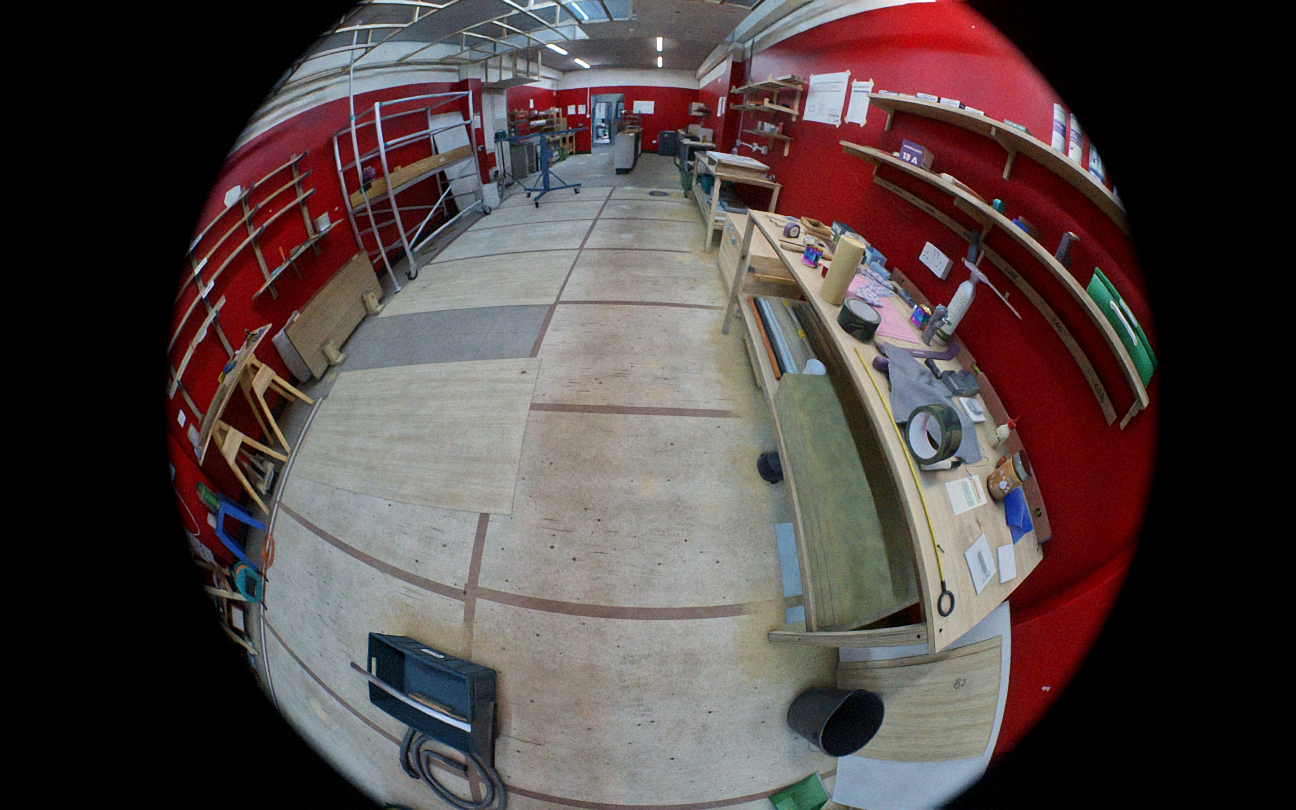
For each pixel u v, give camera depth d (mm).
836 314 763
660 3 1133
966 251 640
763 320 1518
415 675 570
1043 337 374
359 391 1416
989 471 452
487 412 1422
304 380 1374
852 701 568
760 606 954
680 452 1372
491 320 1898
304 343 1198
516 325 1870
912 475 452
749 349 1786
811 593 736
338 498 965
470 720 422
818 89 1226
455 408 1418
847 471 845
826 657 794
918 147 571
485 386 1527
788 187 2047
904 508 426
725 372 1707
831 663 773
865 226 1224
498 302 2030
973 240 528
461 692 593
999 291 530
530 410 1456
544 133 3029
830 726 548
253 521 506
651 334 1870
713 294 2220
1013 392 510
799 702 649
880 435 523
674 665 807
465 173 3291
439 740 316
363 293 1823
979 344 652
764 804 329
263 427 884
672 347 1807
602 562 1043
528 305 2016
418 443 1259
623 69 5470
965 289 600
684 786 442
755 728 621
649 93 6184
